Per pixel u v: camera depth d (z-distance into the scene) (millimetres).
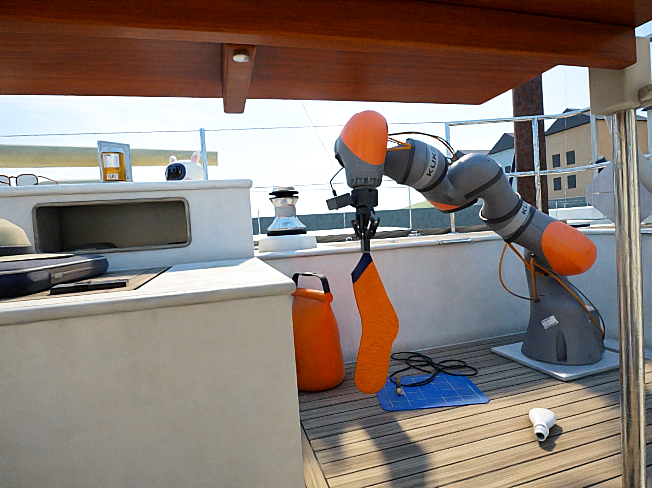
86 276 835
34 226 1029
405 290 1510
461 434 891
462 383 1164
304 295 1250
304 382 1179
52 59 383
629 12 367
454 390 1120
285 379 596
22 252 769
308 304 1210
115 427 531
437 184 1124
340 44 316
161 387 547
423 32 327
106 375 527
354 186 1025
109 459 530
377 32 316
